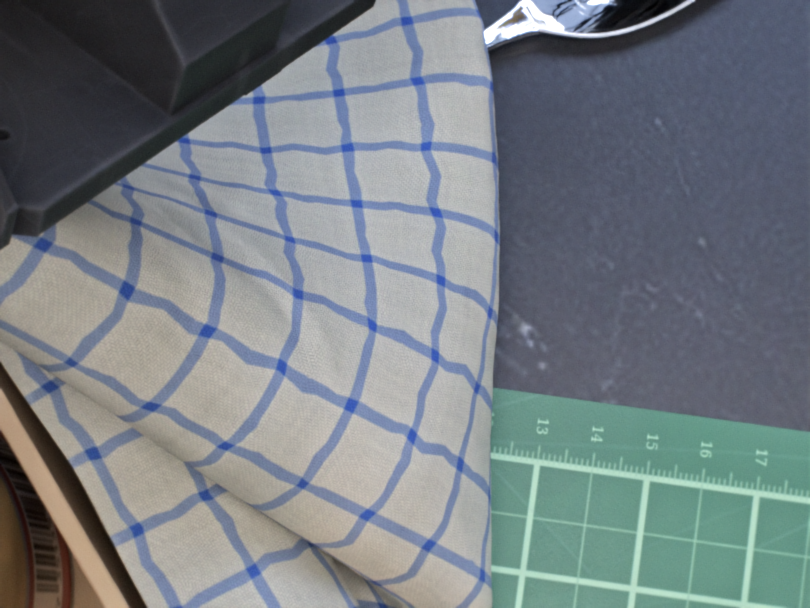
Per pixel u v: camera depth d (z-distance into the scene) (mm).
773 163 476
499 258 474
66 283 357
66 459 449
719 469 463
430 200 441
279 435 392
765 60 479
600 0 479
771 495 462
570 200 476
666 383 469
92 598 460
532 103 479
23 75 262
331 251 417
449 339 425
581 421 465
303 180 435
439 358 421
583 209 475
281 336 389
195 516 419
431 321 422
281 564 423
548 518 462
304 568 425
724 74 479
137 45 263
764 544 460
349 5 294
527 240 474
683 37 480
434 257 432
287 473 398
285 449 394
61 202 251
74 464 414
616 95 479
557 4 476
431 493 419
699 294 472
